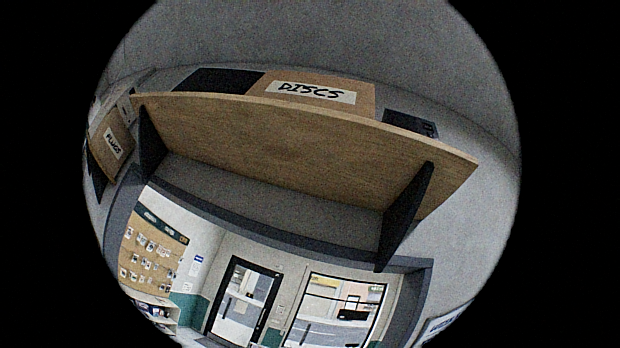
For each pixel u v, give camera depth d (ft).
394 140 0.911
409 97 2.689
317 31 2.514
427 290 0.996
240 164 1.566
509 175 1.719
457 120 2.463
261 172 1.560
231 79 2.028
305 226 1.455
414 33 1.936
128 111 2.031
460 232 1.313
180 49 3.227
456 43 1.605
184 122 1.340
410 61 2.371
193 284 7.448
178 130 1.466
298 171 1.388
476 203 1.491
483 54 1.269
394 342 0.761
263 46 2.968
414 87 2.709
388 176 1.138
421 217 1.401
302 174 1.403
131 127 2.258
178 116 1.300
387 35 2.181
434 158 0.893
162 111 1.312
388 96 2.631
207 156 1.653
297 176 1.444
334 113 0.945
